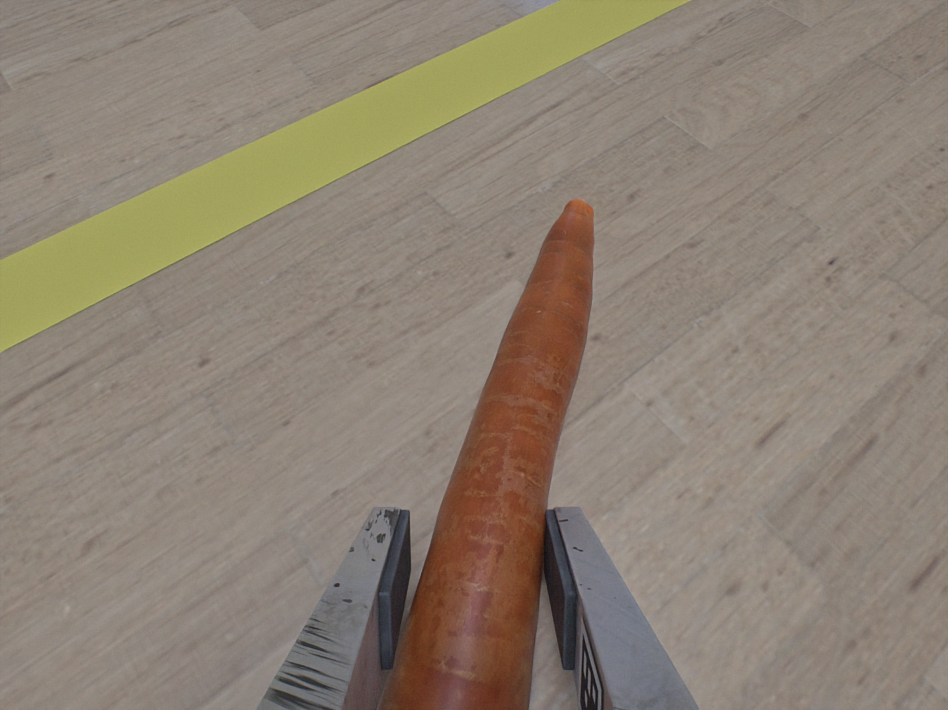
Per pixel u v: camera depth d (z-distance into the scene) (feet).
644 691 0.257
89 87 0.749
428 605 0.384
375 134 0.709
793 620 0.449
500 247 0.626
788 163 0.695
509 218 0.647
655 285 0.604
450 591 0.383
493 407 0.462
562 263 0.545
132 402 0.533
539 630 0.444
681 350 0.566
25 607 0.447
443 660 0.357
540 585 0.415
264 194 0.659
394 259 0.617
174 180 0.668
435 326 0.577
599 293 0.598
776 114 0.738
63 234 0.627
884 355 0.566
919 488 0.501
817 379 0.552
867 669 0.433
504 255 0.621
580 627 0.328
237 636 0.439
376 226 0.639
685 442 0.520
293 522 0.481
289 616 0.446
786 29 0.829
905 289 0.606
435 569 0.400
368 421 0.526
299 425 0.524
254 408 0.531
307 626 0.302
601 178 0.679
